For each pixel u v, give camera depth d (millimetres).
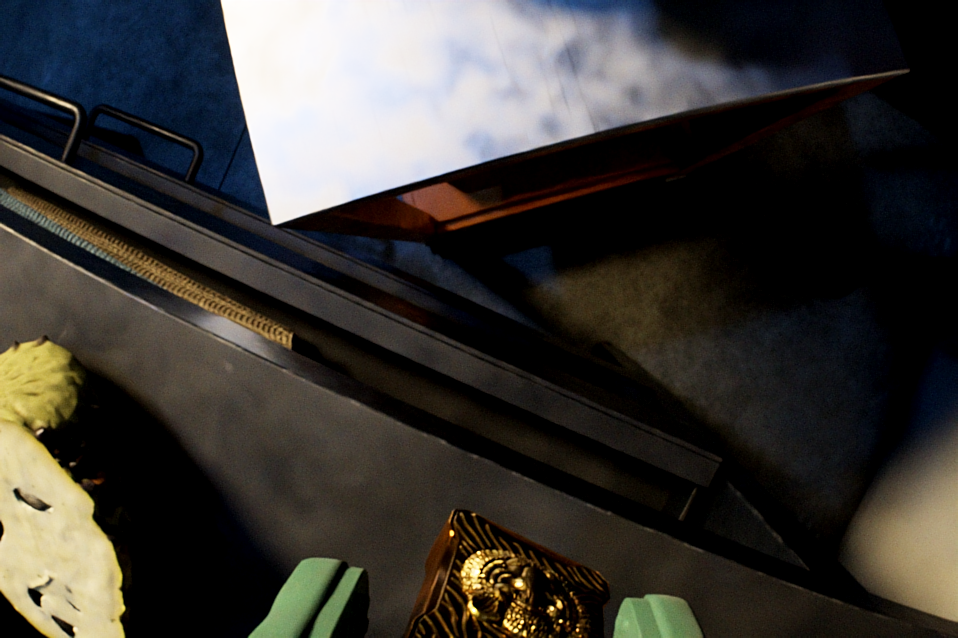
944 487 1018
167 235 453
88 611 221
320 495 253
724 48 412
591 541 252
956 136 1175
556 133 421
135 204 451
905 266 929
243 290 510
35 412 198
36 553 211
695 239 1225
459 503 252
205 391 251
